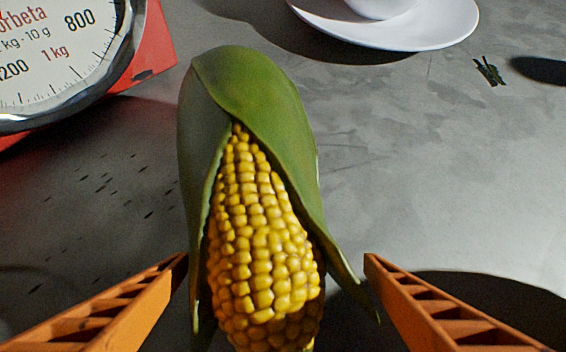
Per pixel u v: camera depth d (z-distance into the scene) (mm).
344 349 121
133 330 70
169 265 99
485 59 235
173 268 97
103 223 146
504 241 151
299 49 237
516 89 222
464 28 234
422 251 146
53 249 138
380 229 152
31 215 147
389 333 125
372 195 163
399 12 237
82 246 139
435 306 73
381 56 237
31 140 173
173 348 118
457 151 184
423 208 160
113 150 171
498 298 135
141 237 143
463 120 200
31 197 152
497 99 214
